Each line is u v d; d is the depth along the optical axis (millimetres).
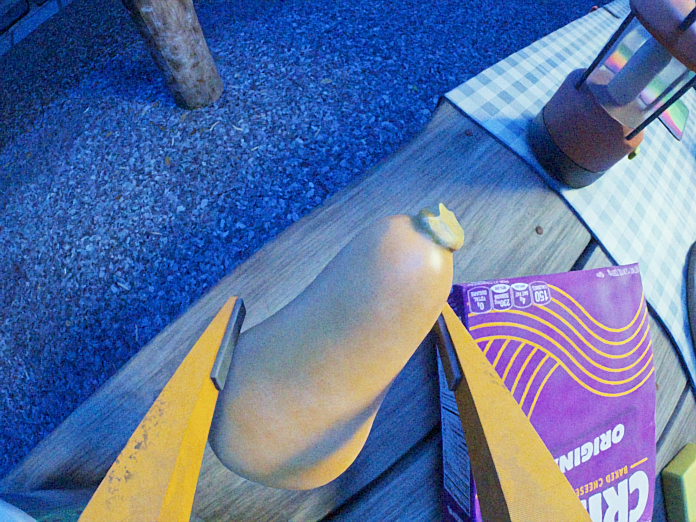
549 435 149
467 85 303
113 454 192
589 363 157
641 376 157
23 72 1365
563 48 345
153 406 62
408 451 209
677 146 307
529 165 274
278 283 238
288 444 83
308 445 84
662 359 223
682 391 217
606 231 258
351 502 199
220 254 1020
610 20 400
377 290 74
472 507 141
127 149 1146
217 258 1023
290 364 83
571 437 149
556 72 324
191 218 1066
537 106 301
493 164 275
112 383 209
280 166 1119
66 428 193
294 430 83
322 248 247
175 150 1134
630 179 280
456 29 1434
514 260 248
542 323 163
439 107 296
